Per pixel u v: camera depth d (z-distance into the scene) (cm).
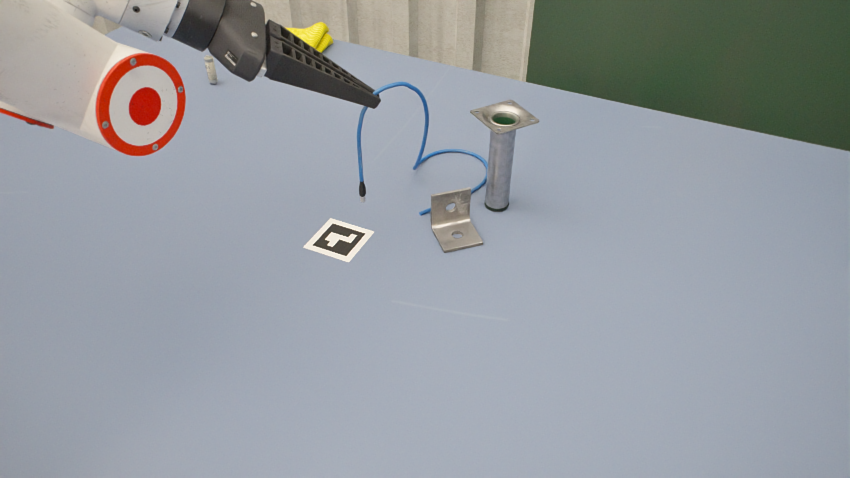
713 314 72.4
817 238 82.4
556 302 73.6
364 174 92.2
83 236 81.6
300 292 74.5
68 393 64.0
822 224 84.5
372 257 79.1
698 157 96.0
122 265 77.7
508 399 63.7
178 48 122.3
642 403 63.5
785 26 121.3
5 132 99.5
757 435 61.0
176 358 67.2
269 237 81.7
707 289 75.4
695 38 128.6
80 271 76.9
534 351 68.2
